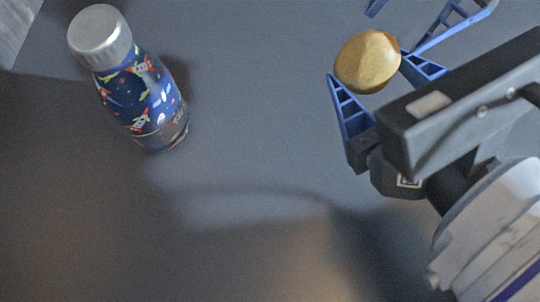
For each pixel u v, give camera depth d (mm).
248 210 407
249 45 456
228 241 398
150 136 361
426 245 395
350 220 403
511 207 191
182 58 452
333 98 317
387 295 382
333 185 413
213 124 431
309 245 397
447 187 238
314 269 390
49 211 404
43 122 433
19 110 437
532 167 203
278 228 402
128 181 414
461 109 170
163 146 396
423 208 406
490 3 257
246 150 423
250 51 454
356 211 406
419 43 295
